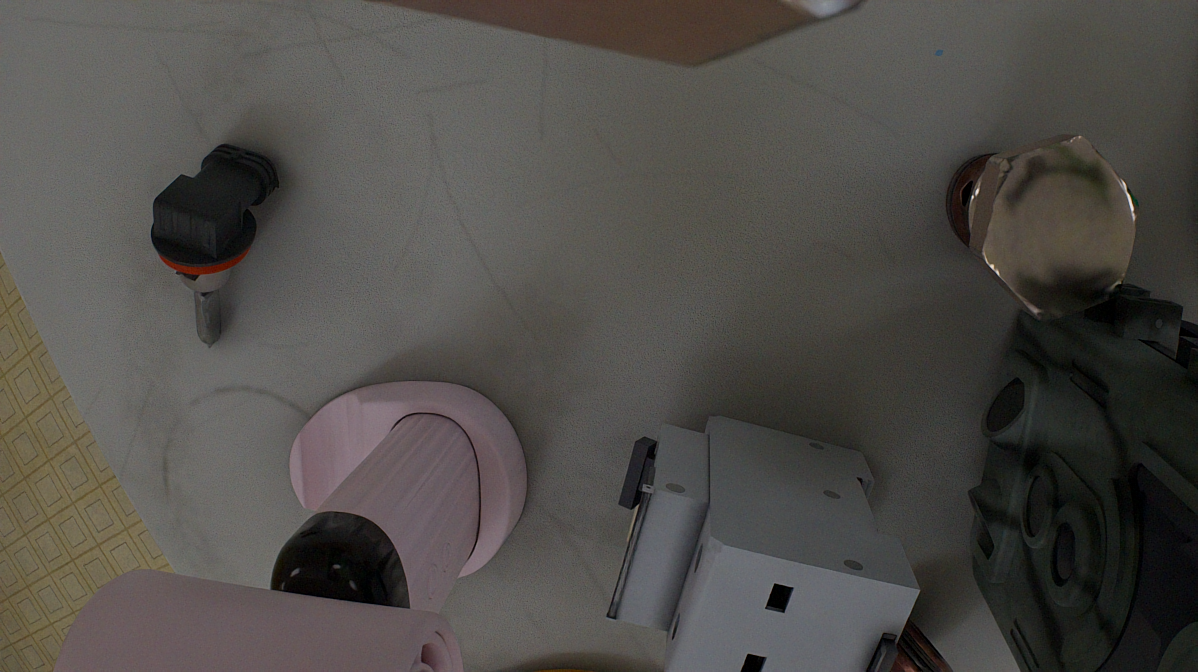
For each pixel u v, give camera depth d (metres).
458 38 0.244
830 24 0.230
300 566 0.173
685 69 0.239
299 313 0.270
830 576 0.180
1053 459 0.201
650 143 0.245
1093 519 0.171
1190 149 0.221
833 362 0.253
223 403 0.282
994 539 0.225
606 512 0.273
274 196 0.262
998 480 0.232
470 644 0.291
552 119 0.247
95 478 1.167
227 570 0.298
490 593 0.285
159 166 0.265
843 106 0.235
